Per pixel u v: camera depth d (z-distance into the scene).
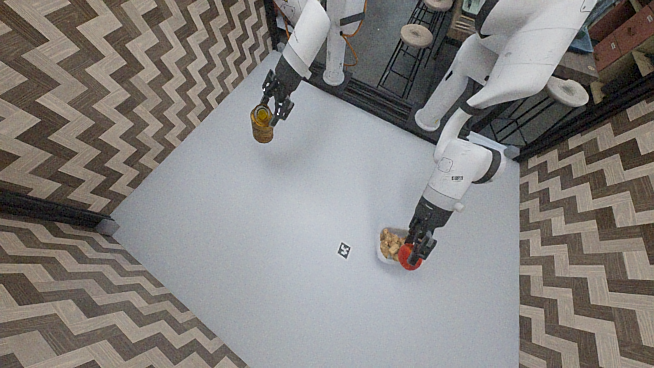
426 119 0.748
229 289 0.540
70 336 0.283
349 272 0.569
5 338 0.236
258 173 0.702
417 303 0.540
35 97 0.401
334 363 0.478
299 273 0.563
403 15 2.883
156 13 0.526
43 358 0.242
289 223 0.626
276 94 0.461
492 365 0.487
